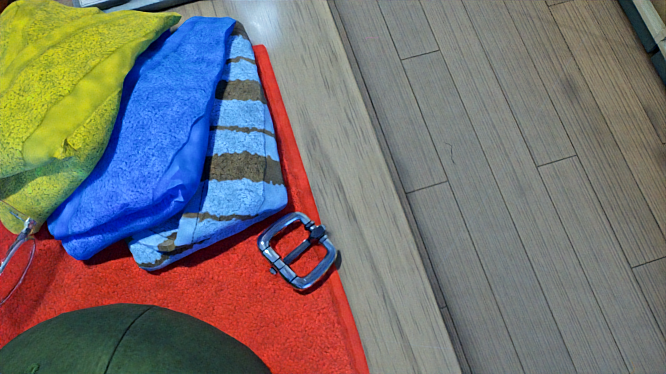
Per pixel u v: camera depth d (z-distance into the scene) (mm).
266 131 367
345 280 365
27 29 336
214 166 345
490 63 1468
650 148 1407
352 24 1490
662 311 1280
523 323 1259
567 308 1273
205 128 338
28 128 293
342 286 360
